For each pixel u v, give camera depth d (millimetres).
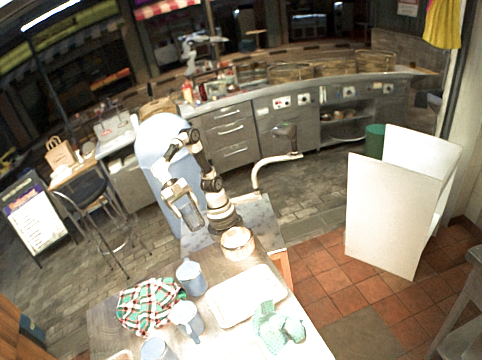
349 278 2078
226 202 1202
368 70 2293
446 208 2194
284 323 909
